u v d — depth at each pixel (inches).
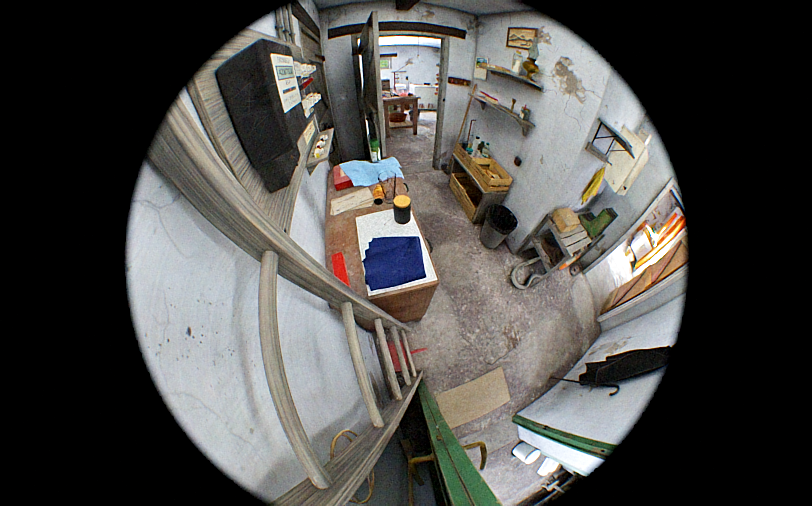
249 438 2.07
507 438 30.42
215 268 5.19
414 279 24.82
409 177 85.47
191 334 2.36
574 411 15.95
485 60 27.26
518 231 58.33
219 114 2.59
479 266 63.12
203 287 4.00
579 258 61.09
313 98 15.84
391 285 24.65
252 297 8.34
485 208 63.72
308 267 9.96
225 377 3.36
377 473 9.57
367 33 10.88
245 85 2.51
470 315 55.21
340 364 20.45
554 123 23.37
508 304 56.21
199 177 2.27
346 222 30.58
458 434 34.97
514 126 38.91
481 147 57.03
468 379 45.31
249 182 7.92
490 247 65.87
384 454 15.74
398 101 84.09
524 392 39.83
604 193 36.30
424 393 27.61
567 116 17.82
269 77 3.15
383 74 111.50
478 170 55.08
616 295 42.04
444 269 62.80
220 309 4.98
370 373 34.09
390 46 76.34
